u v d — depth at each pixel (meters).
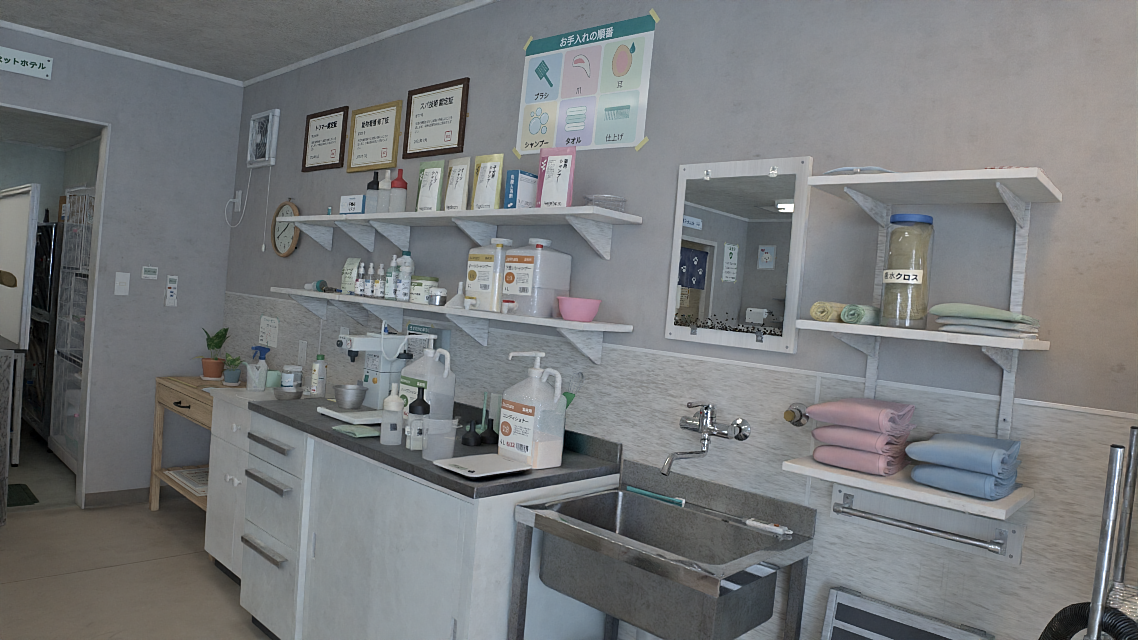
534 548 1.927
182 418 4.081
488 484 1.802
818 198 1.799
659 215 2.127
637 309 2.165
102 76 3.653
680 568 1.491
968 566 1.523
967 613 1.517
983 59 1.550
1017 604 1.453
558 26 2.448
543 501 1.873
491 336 2.599
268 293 3.823
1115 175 1.375
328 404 2.738
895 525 1.559
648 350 2.127
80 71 3.577
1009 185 1.323
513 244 2.545
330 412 2.461
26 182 7.024
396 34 3.111
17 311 4.541
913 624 1.543
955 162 1.583
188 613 2.715
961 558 1.533
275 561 2.409
